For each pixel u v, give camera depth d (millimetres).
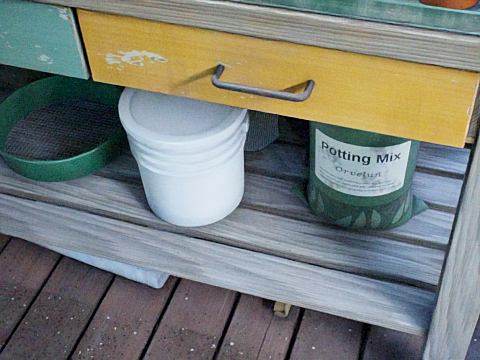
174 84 950
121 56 943
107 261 1563
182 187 1301
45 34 957
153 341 1478
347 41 805
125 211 1421
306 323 1503
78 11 911
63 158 1534
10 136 1589
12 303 1552
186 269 1314
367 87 857
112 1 867
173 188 1306
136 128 1233
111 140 1477
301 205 1423
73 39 948
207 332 1491
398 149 1222
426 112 857
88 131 1596
